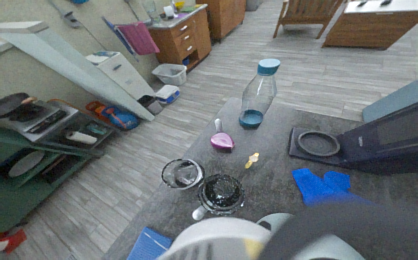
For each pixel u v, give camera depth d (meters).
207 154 0.427
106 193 1.269
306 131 0.405
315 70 1.814
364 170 0.325
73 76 1.166
